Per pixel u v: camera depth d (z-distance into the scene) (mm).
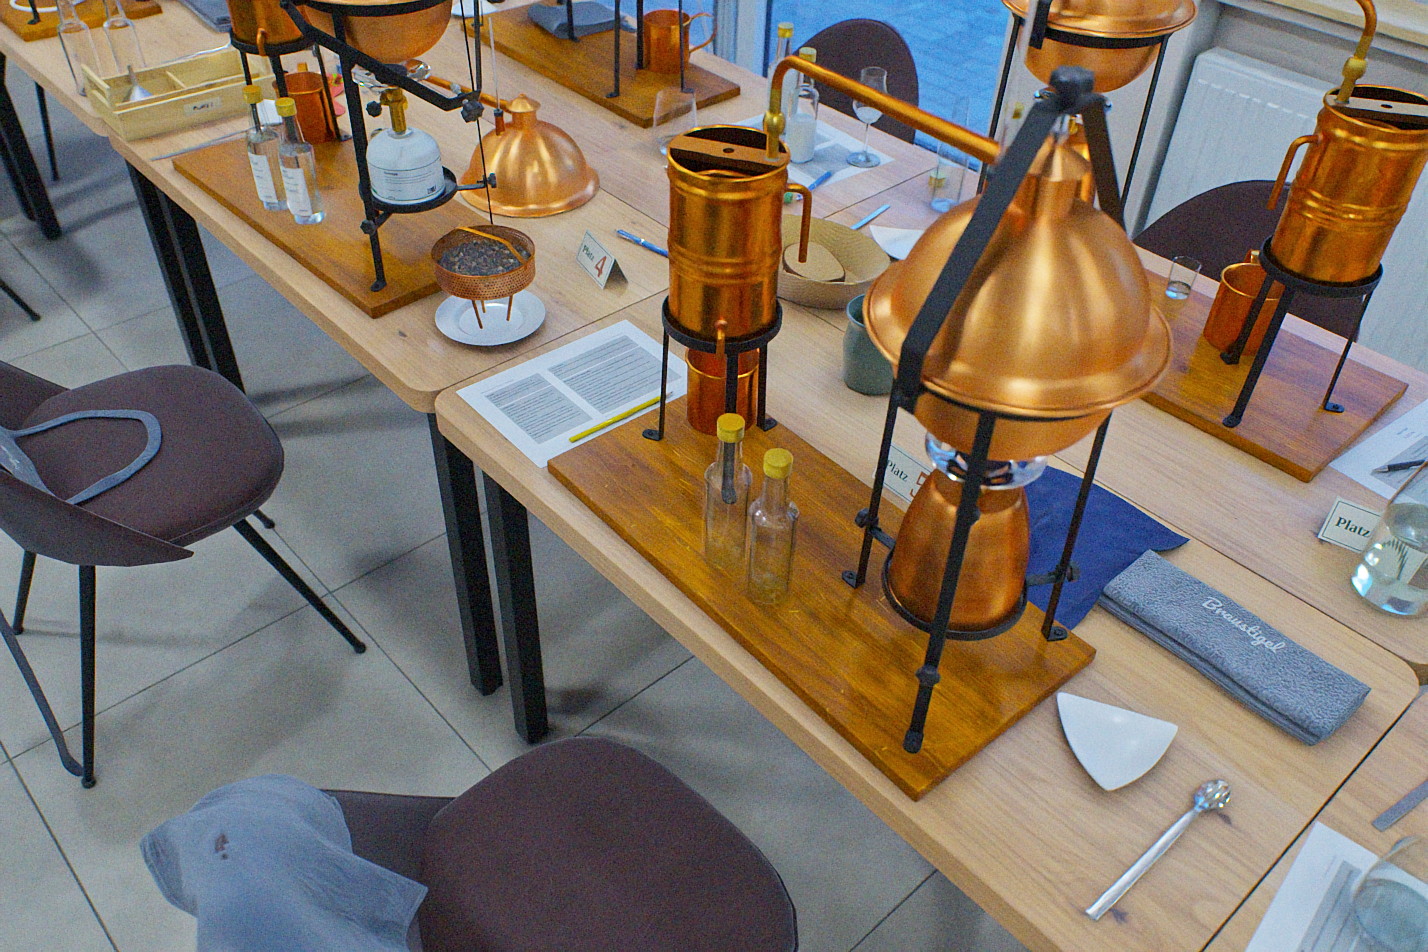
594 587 2411
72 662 2233
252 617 2327
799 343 1768
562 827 1449
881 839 1992
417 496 2604
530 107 2010
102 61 2463
